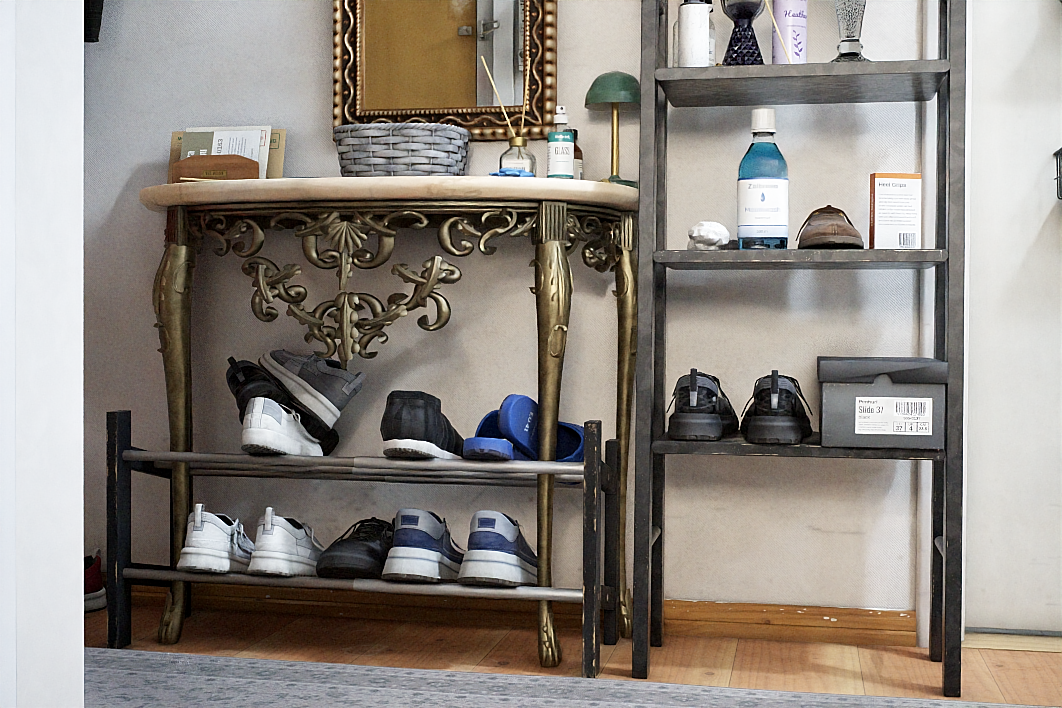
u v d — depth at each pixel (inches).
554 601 86.83
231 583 86.82
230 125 94.81
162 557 96.50
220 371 95.31
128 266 96.62
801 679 77.41
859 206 86.11
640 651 77.37
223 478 95.42
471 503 91.73
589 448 76.83
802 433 76.63
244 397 84.10
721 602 88.16
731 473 88.10
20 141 26.50
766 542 87.72
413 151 83.46
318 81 93.41
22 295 26.63
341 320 80.24
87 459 97.57
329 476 89.68
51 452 27.73
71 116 28.34
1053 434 86.34
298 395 85.06
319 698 72.12
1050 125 86.02
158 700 71.50
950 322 74.40
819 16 86.40
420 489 92.46
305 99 93.63
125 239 96.62
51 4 27.53
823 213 79.39
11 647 23.90
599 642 78.52
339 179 78.79
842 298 86.44
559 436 83.53
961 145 74.54
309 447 85.02
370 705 70.98
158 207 86.75
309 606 93.69
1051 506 86.45
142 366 96.54
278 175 92.29
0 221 23.51
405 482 88.68
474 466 78.79
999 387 86.97
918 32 85.16
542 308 79.39
